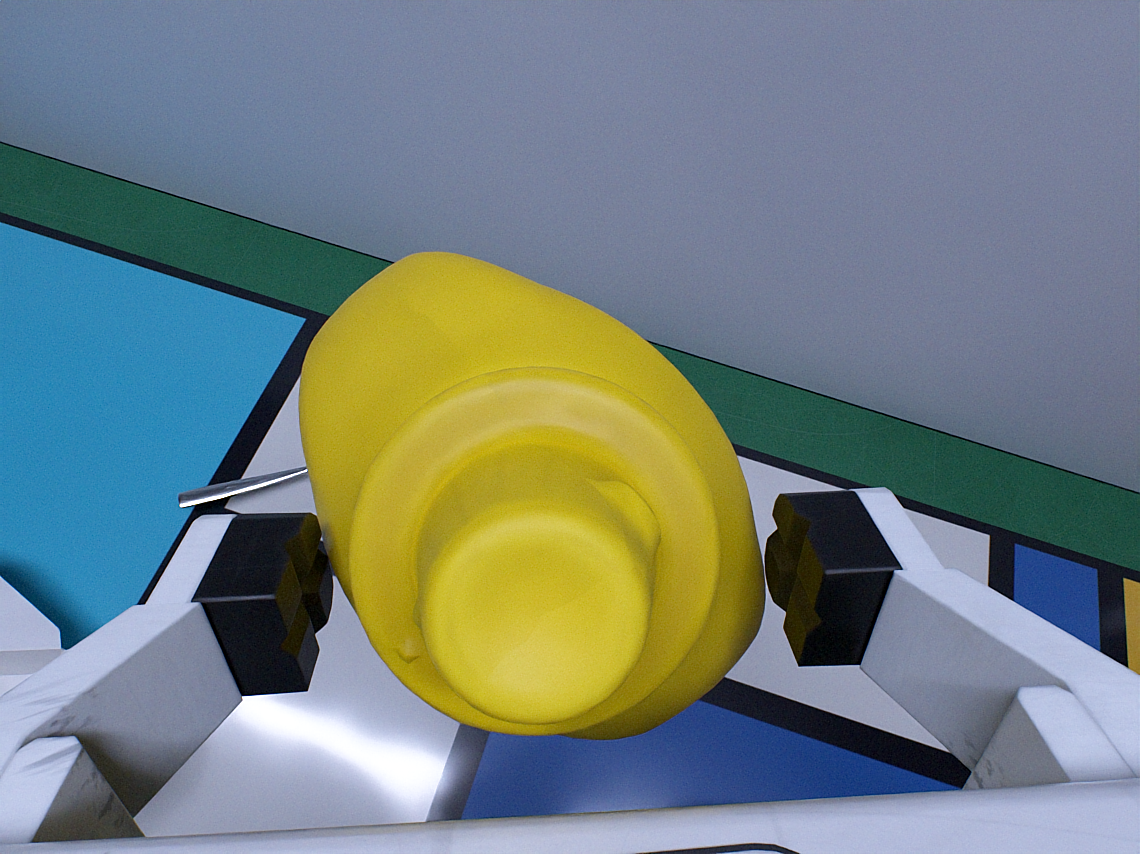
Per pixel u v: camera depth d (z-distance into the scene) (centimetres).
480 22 43.7
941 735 8.4
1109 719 6.5
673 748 51.6
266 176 63.5
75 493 56.3
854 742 52.8
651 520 6.3
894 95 39.8
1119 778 6.0
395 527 7.4
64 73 59.7
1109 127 37.6
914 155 42.5
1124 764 6.1
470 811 48.7
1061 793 5.2
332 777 49.0
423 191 58.8
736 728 52.5
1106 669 6.9
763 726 52.7
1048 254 45.6
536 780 49.9
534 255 61.6
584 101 46.4
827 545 8.6
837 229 49.1
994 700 7.6
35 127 67.8
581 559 5.4
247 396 61.3
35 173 70.5
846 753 52.4
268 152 60.6
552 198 55.0
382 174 58.6
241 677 8.7
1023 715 6.6
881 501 9.3
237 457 58.8
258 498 57.4
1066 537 61.8
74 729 6.9
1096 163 39.5
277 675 8.7
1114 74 35.4
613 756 51.0
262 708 50.5
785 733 52.7
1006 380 57.0
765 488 61.4
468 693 5.5
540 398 7.4
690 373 66.2
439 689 7.5
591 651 5.5
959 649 7.8
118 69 57.3
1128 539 62.2
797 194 47.6
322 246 69.3
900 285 51.8
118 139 65.5
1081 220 42.8
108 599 53.0
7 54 59.8
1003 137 39.9
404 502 7.4
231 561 8.4
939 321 53.7
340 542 9.5
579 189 53.3
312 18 47.3
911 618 8.2
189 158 64.7
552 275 63.3
